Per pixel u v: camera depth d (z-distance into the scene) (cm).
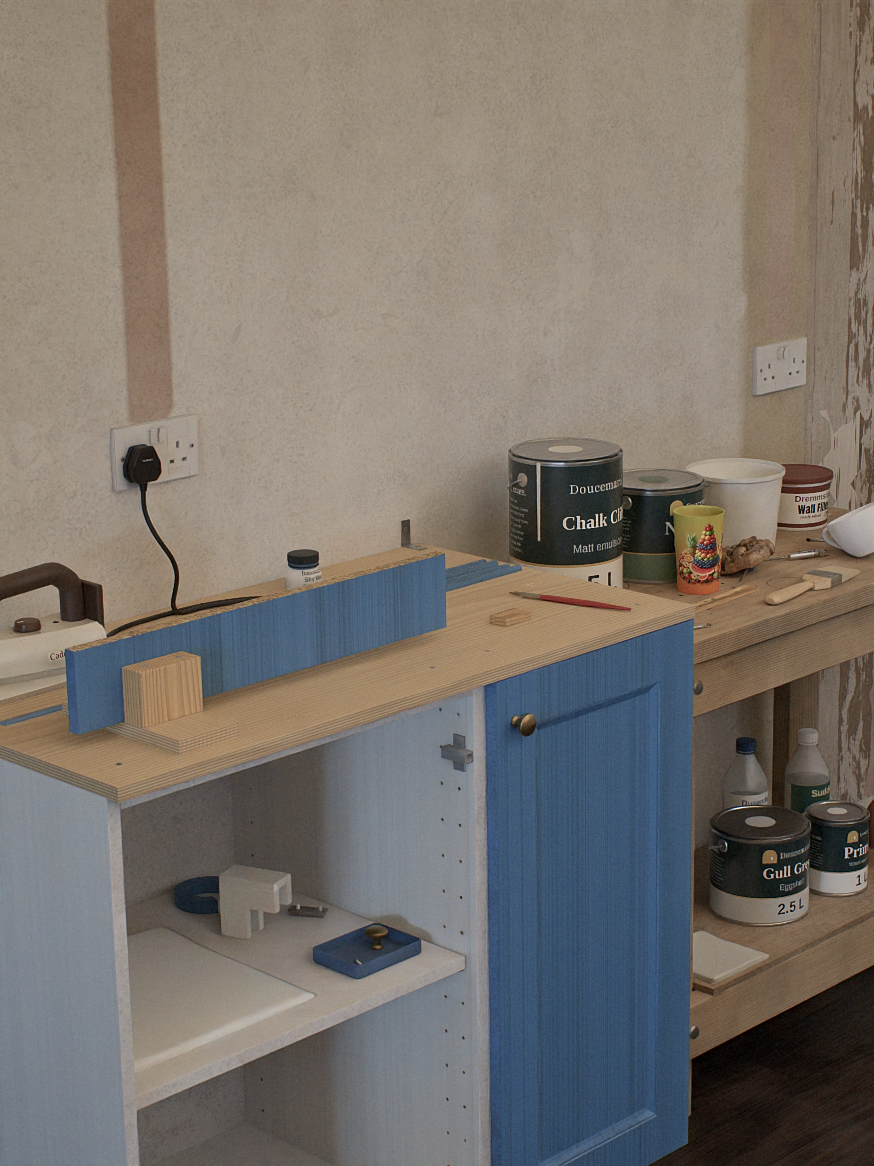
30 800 280.0
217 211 333.8
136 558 334.0
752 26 409.6
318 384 352.7
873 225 444.0
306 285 347.8
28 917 285.1
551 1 373.8
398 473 367.4
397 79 353.6
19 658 303.1
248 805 346.6
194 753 278.0
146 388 330.2
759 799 417.4
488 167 370.1
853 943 400.2
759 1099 387.1
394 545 369.4
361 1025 338.3
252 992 308.9
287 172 341.6
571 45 378.7
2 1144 299.4
